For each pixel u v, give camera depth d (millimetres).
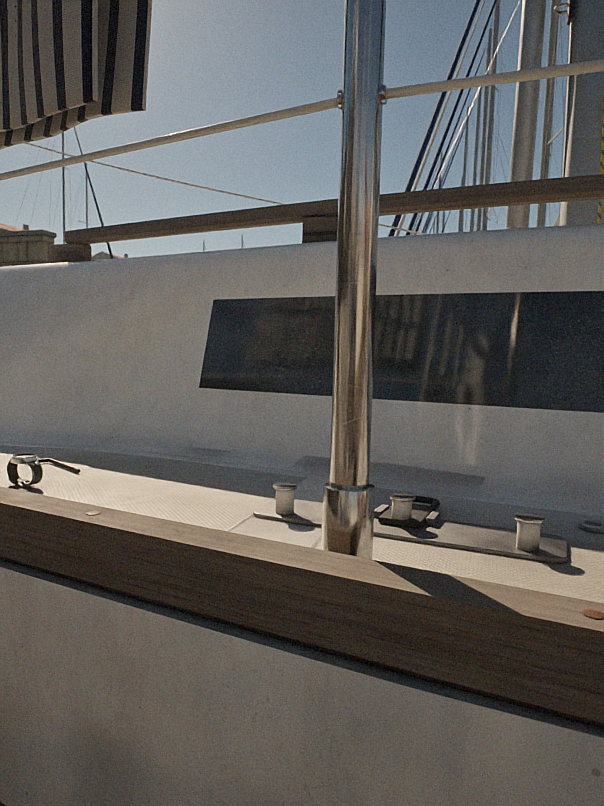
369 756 288
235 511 576
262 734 317
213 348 3374
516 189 796
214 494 643
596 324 2625
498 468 691
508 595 275
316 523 531
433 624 273
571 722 250
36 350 1039
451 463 716
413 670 279
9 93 481
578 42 1760
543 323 2669
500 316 2321
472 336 3150
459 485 697
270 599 314
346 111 340
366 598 288
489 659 262
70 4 423
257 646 314
